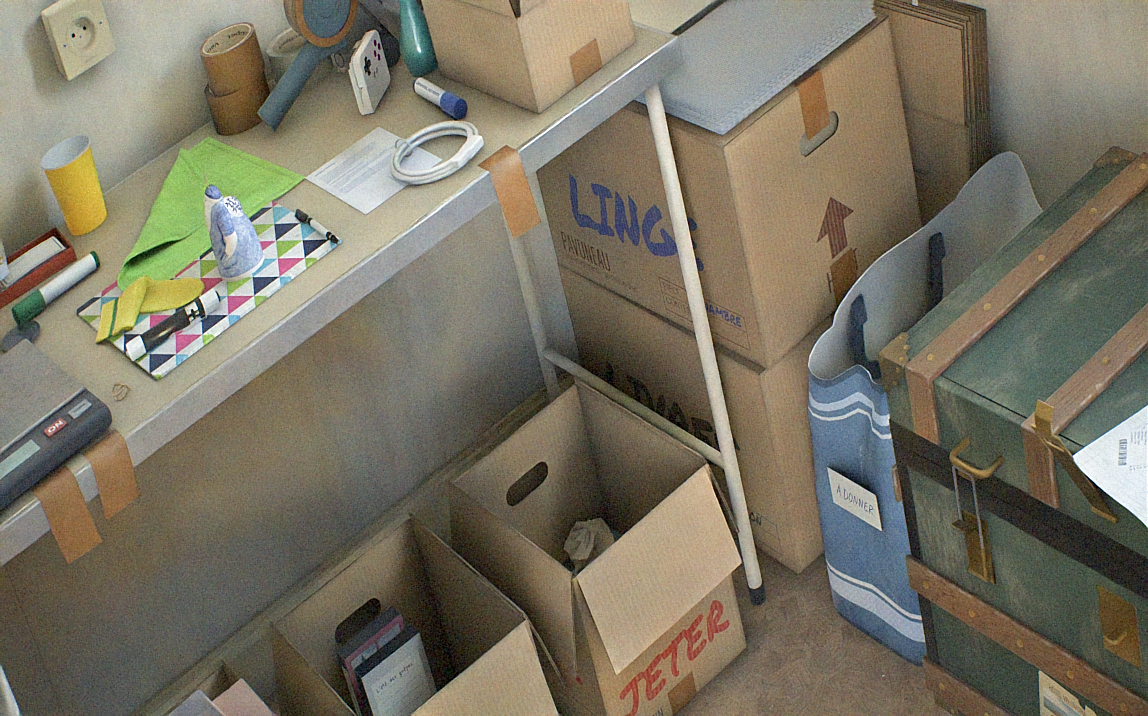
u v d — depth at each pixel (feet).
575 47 8.396
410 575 9.575
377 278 7.874
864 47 9.302
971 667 8.316
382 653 9.212
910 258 9.372
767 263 9.191
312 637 9.317
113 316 8.047
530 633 8.666
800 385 9.532
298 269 7.921
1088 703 7.670
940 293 9.590
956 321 7.916
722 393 9.288
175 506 9.858
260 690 10.348
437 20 8.764
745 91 8.985
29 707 9.596
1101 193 8.296
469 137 8.264
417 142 8.432
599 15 8.442
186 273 8.211
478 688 8.530
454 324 10.652
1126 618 7.226
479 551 9.453
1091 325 7.667
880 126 9.482
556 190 10.388
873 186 9.539
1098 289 7.834
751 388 9.466
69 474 7.265
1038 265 8.036
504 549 9.232
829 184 9.343
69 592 9.598
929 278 9.552
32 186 9.035
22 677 9.539
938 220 9.348
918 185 10.221
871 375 9.452
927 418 7.804
